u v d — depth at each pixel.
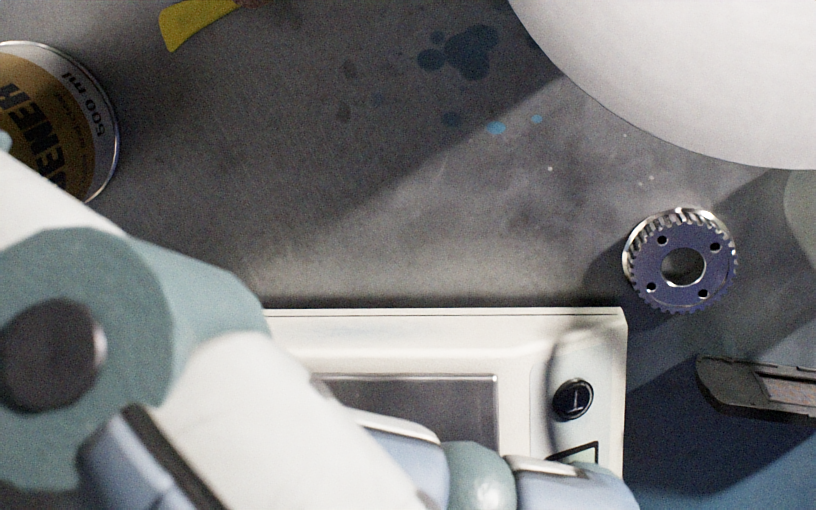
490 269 0.408
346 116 0.388
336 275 0.418
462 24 0.367
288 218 0.410
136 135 0.403
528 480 0.084
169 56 0.387
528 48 0.368
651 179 0.383
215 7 0.373
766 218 0.384
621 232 0.394
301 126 0.392
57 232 0.052
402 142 0.390
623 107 0.143
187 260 0.059
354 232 0.409
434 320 0.397
